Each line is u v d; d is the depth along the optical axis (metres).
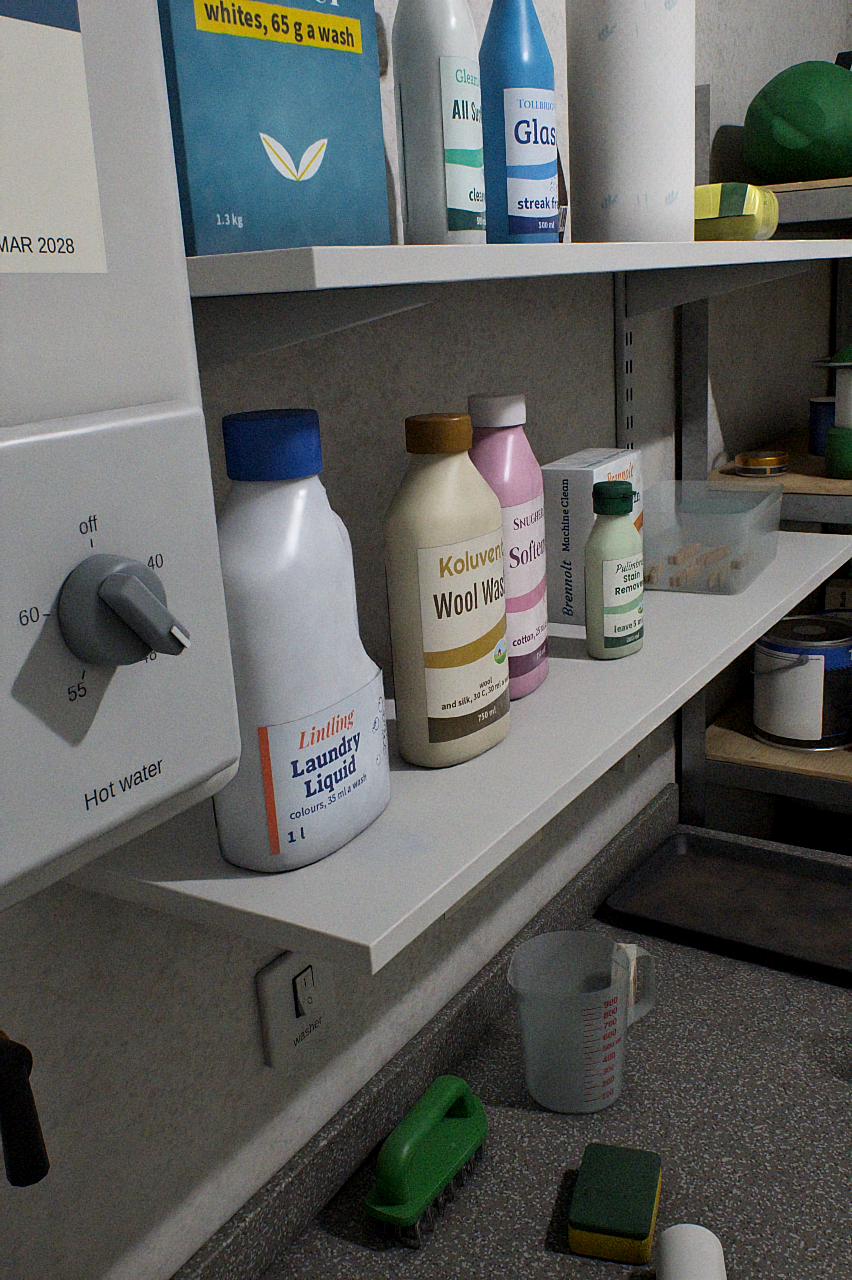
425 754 0.824
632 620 1.040
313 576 0.666
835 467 1.535
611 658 1.037
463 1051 1.214
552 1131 1.102
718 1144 1.072
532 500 0.931
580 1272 0.944
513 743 0.867
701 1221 0.987
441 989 1.199
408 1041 1.147
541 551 0.960
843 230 2.082
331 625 0.684
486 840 0.720
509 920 1.312
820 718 1.642
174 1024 0.867
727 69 1.603
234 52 0.600
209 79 0.590
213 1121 0.916
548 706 0.937
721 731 1.753
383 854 0.710
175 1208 0.889
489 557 0.821
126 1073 0.830
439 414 0.811
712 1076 1.163
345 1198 1.036
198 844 0.738
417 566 0.786
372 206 0.703
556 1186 1.035
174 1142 0.880
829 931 1.397
